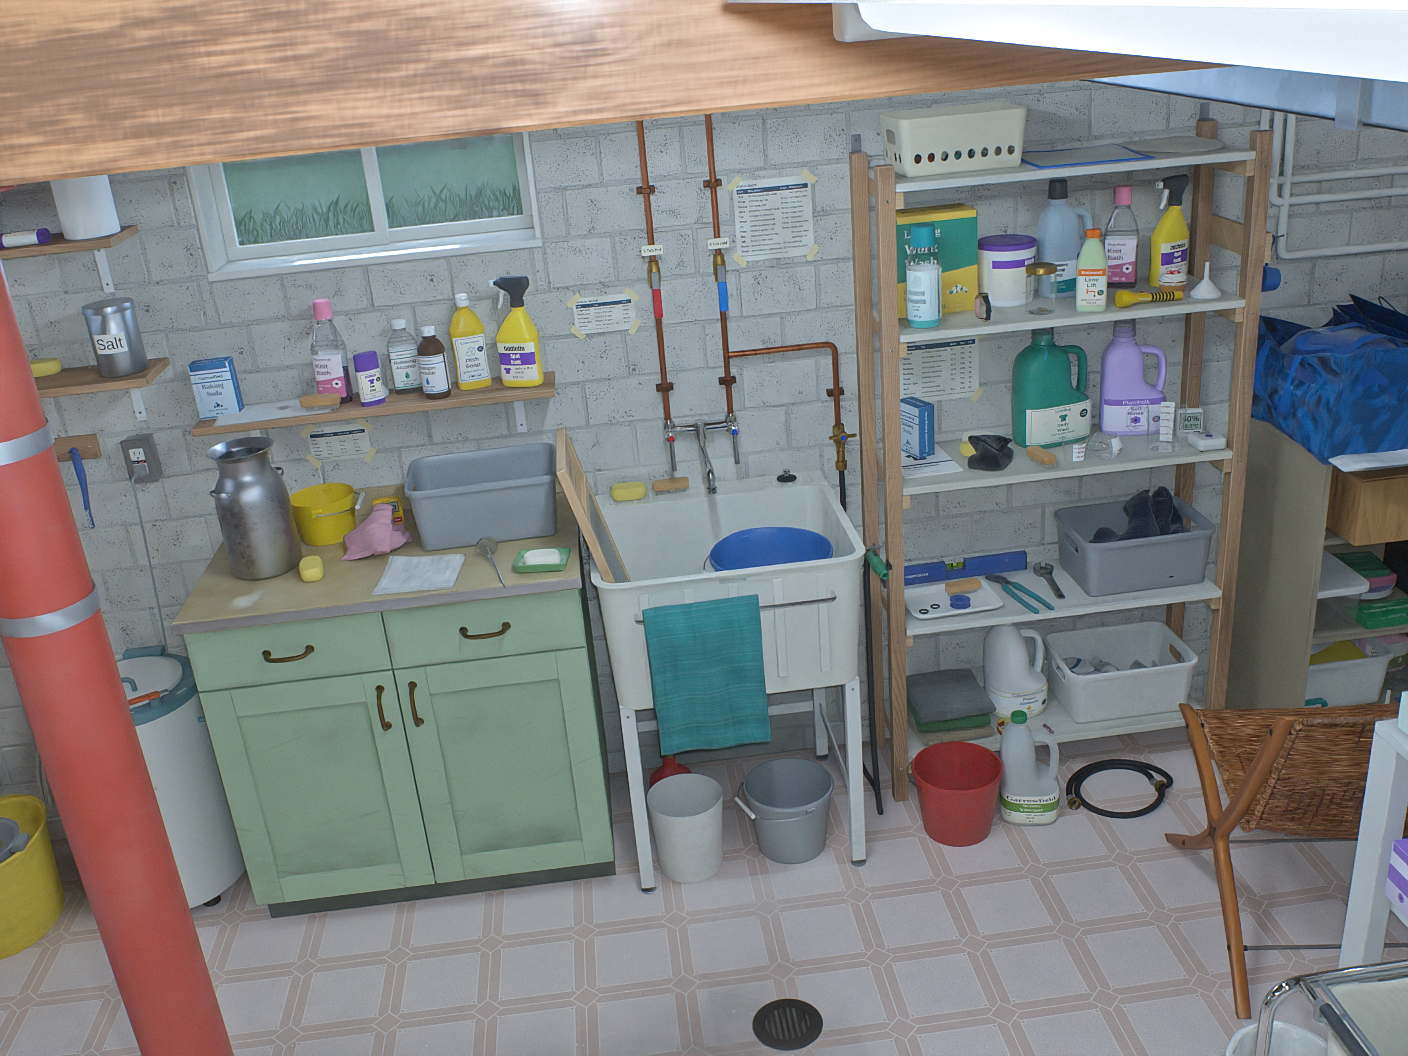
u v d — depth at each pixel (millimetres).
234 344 3127
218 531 3305
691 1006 2824
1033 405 3229
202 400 3066
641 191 3060
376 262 3080
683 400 3293
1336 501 3216
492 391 3101
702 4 818
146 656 3253
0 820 3210
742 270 3187
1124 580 3313
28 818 3363
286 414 3059
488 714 2991
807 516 3321
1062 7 378
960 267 3074
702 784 3292
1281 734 2442
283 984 2993
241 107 814
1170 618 3646
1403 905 2099
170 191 2982
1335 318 3312
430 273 3108
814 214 3151
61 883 3353
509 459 3219
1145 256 3271
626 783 3649
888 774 3582
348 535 3069
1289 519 3244
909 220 3012
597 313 3181
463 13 806
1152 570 3309
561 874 3256
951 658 3665
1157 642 3652
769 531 3186
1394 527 3149
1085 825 3295
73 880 3431
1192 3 177
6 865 3077
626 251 3137
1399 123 740
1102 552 3264
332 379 3079
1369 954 2231
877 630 3558
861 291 3189
